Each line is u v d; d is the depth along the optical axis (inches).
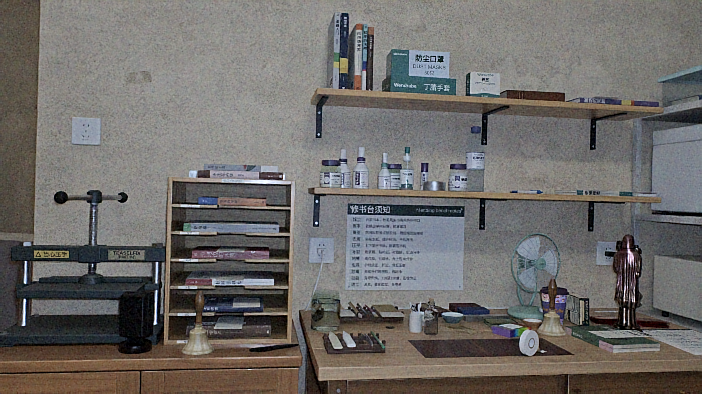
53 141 70.38
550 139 80.97
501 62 79.78
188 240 72.02
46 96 70.25
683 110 73.09
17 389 53.42
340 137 76.13
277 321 70.82
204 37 73.28
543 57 80.79
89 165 71.05
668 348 59.90
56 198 57.83
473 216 79.13
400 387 51.70
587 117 80.01
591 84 81.98
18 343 58.10
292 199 62.56
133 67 71.89
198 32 73.16
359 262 76.35
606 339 59.87
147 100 72.16
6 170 156.65
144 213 72.11
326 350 55.14
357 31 68.83
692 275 72.76
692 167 72.99
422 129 77.95
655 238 83.63
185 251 68.05
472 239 79.11
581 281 81.75
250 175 63.76
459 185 71.40
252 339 61.87
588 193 74.00
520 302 74.96
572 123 81.51
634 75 83.08
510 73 79.99
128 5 71.79
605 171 82.34
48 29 70.28
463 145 78.89
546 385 53.98
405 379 51.79
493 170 79.60
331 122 75.93
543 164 80.80
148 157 72.18
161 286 65.88
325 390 52.67
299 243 75.26
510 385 53.40
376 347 55.14
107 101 71.39
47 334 58.86
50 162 70.32
